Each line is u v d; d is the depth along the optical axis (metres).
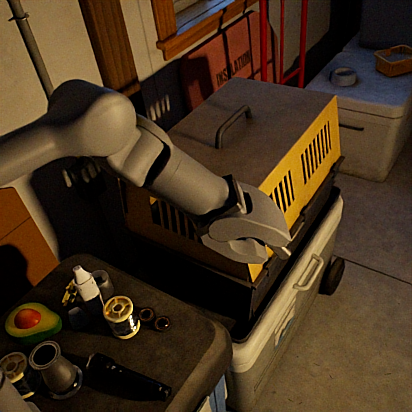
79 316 0.810
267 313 1.096
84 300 0.799
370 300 1.564
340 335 1.474
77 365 0.769
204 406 0.746
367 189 2.013
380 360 1.392
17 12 0.946
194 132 1.060
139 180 0.477
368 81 1.925
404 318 1.494
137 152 0.464
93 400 0.717
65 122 0.388
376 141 1.895
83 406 0.711
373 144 1.913
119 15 1.162
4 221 1.088
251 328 1.035
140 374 0.719
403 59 2.048
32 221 1.157
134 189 0.990
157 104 1.478
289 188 0.996
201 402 0.749
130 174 0.465
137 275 1.232
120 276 0.914
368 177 2.045
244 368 1.066
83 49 1.148
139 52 1.326
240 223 0.528
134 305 0.853
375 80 1.925
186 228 0.958
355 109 1.847
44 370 0.677
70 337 0.814
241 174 0.913
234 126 1.060
